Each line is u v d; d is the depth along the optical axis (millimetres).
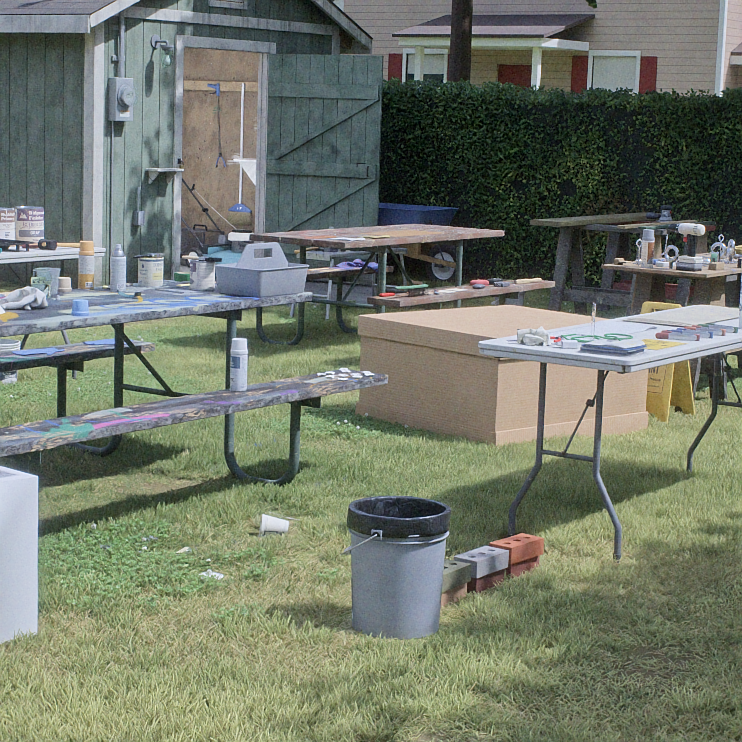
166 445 7819
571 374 8351
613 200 14891
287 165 15498
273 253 7483
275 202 15624
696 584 5880
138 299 7058
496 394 8037
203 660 4892
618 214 13954
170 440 7913
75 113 13959
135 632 5123
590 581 5832
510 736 4428
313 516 6731
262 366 10351
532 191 15320
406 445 8028
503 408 8072
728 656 5142
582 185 15015
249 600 5444
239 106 16953
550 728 4469
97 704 4425
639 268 9286
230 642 5088
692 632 5320
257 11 15343
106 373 9757
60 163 14109
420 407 8439
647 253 9306
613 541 6414
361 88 15080
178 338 11334
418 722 4484
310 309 13080
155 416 6207
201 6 14739
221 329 11700
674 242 14650
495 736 4399
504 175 15492
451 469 7465
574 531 6561
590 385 8451
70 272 14168
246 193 17012
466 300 14360
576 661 5037
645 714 4572
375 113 15074
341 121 15208
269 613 5415
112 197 14093
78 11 13505
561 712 4543
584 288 13428
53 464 7488
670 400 9289
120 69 13961
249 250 7348
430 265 15534
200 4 14726
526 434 8179
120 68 13960
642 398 8723
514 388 8103
